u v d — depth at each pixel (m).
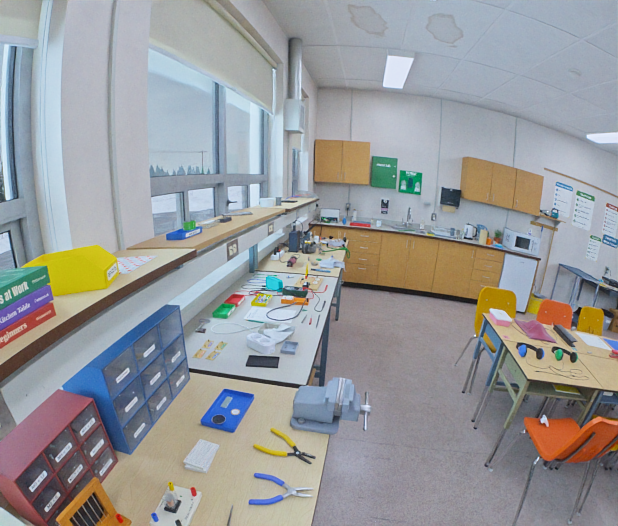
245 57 1.626
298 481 0.720
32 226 0.698
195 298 1.461
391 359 2.949
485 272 4.007
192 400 0.971
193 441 0.823
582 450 1.097
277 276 2.055
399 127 3.817
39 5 0.351
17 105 0.506
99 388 0.667
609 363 1.552
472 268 4.036
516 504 1.512
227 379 1.070
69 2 0.380
